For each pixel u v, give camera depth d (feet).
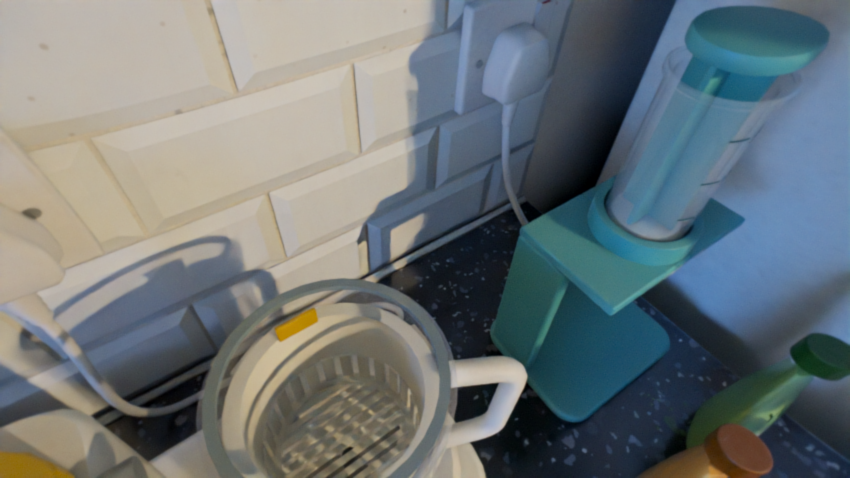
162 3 0.775
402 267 1.649
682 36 1.328
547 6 1.227
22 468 0.577
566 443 1.292
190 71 0.859
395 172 1.346
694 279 1.615
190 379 1.366
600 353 1.424
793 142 1.228
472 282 1.620
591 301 1.543
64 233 0.886
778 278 1.397
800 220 1.290
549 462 1.259
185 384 1.358
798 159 1.236
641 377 1.424
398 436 0.952
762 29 0.771
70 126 0.817
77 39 0.749
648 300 1.819
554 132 1.775
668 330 1.532
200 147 0.959
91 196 0.900
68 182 0.864
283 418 0.966
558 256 1.040
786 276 1.378
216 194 1.049
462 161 1.504
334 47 0.991
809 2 1.117
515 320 1.294
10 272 0.791
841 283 1.290
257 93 0.967
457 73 1.246
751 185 1.343
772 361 1.526
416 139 1.322
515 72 1.193
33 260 0.796
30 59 0.739
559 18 1.348
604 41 1.594
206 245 1.120
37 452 0.638
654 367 1.447
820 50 0.741
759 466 0.862
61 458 0.632
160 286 1.120
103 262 1.008
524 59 1.182
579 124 1.847
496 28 1.184
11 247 0.768
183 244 1.081
